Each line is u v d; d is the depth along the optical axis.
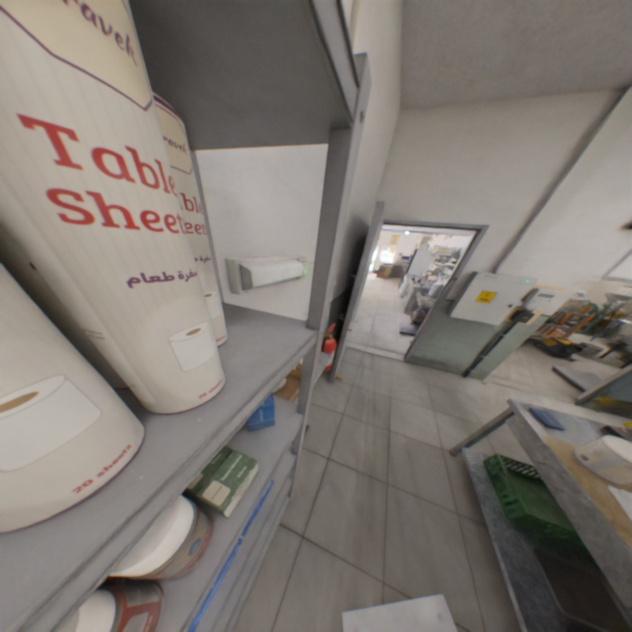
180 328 0.109
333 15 0.102
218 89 0.140
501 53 0.919
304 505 1.008
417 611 0.736
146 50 0.115
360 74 0.151
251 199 0.404
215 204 0.335
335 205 0.205
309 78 0.123
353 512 1.001
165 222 0.085
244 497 0.312
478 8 0.764
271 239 0.512
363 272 1.210
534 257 1.511
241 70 0.122
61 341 0.076
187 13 0.093
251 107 0.156
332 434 1.404
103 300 0.082
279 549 0.856
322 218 0.217
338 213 0.209
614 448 0.632
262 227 0.464
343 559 0.847
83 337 0.123
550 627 0.652
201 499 0.268
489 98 1.178
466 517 1.027
